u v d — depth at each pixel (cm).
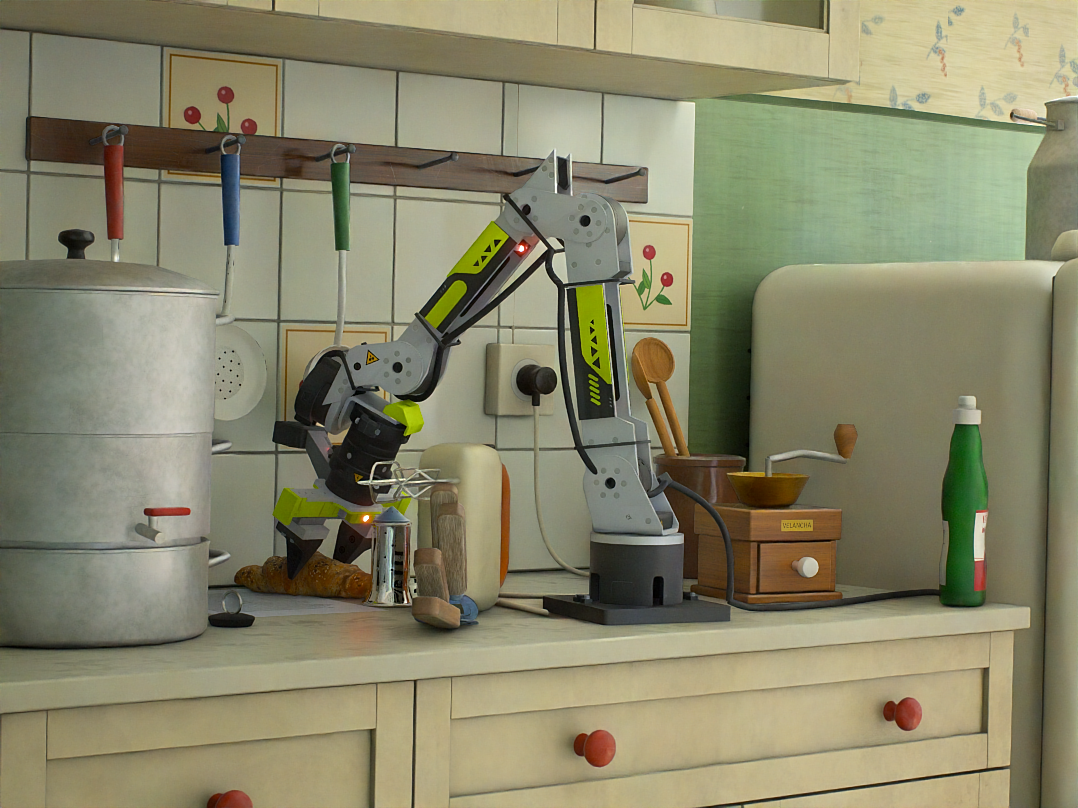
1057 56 356.6
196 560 222.1
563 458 299.9
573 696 229.6
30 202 254.5
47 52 255.1
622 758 234.7
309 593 261.9
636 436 252.5
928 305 288.5
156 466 216.8
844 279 300.4
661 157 308.5
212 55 267.5
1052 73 356.0
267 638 224.7
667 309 309.7
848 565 298.1
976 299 283.0
